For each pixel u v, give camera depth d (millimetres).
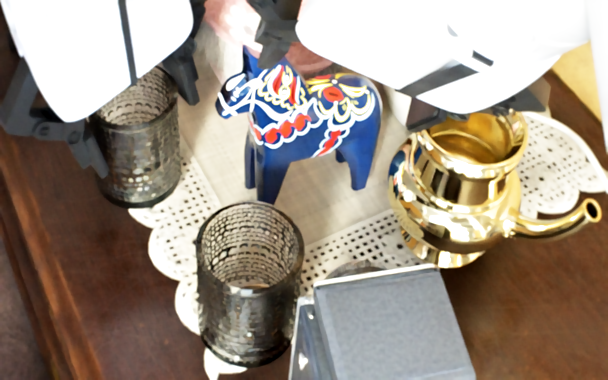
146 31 471
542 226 514
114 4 442
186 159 611
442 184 516
